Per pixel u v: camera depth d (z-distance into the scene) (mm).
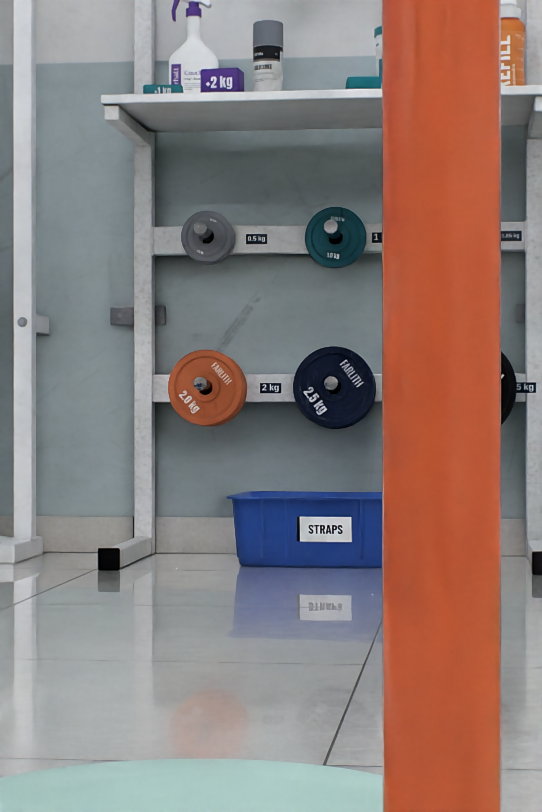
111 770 1197
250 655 2187
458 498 363
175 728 1686
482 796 365
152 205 3708
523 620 2547
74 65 3781
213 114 3492
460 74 363
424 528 364
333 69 3717
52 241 3786
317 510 3394
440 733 363
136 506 3704
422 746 364
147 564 3477
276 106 3401
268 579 3167
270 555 3417
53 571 3328
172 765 1216
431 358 363
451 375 363
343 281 3714
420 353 364
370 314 3708
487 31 367
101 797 1102
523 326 3671
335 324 3716
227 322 3743
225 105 3389
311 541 3400
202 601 2804
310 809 1069
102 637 2362
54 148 3786
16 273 3631
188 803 1082
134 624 2504
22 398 3630
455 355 363
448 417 363
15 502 3631
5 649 2244
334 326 3716
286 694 1887
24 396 3629
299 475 3725
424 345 364
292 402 3726
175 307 3755
